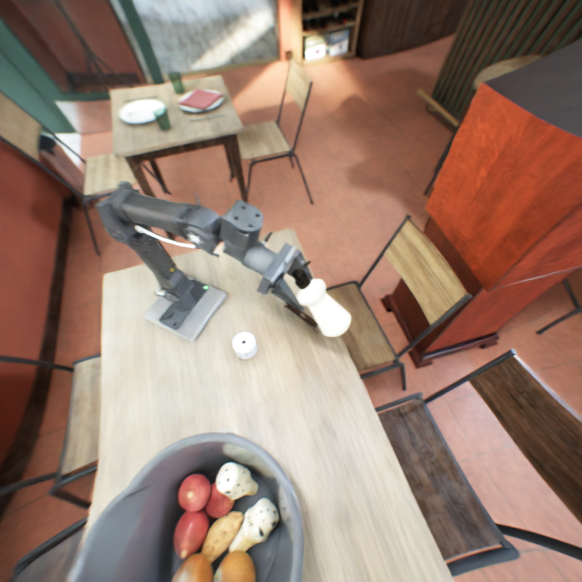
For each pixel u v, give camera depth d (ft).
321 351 3.123
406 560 2.258
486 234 3.199
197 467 2.287
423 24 12.245
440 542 3.046
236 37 14.174
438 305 3.440
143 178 5.782
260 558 2.254
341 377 2.975
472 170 3.173
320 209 7.810
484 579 4.120
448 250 4.017
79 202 7.735
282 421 2.772
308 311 3.383
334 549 2.280
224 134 5.464
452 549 3.031
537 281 3.932
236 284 3.609
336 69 12.191
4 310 5.109
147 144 5.260
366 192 8.108
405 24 11.983
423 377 5.408
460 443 4.819
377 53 12.521
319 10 11.212
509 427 2.897
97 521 1.779
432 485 3.269
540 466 2.751
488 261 3.261
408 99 10.745
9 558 4.439
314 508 2.411
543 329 5.675
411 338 5.532
